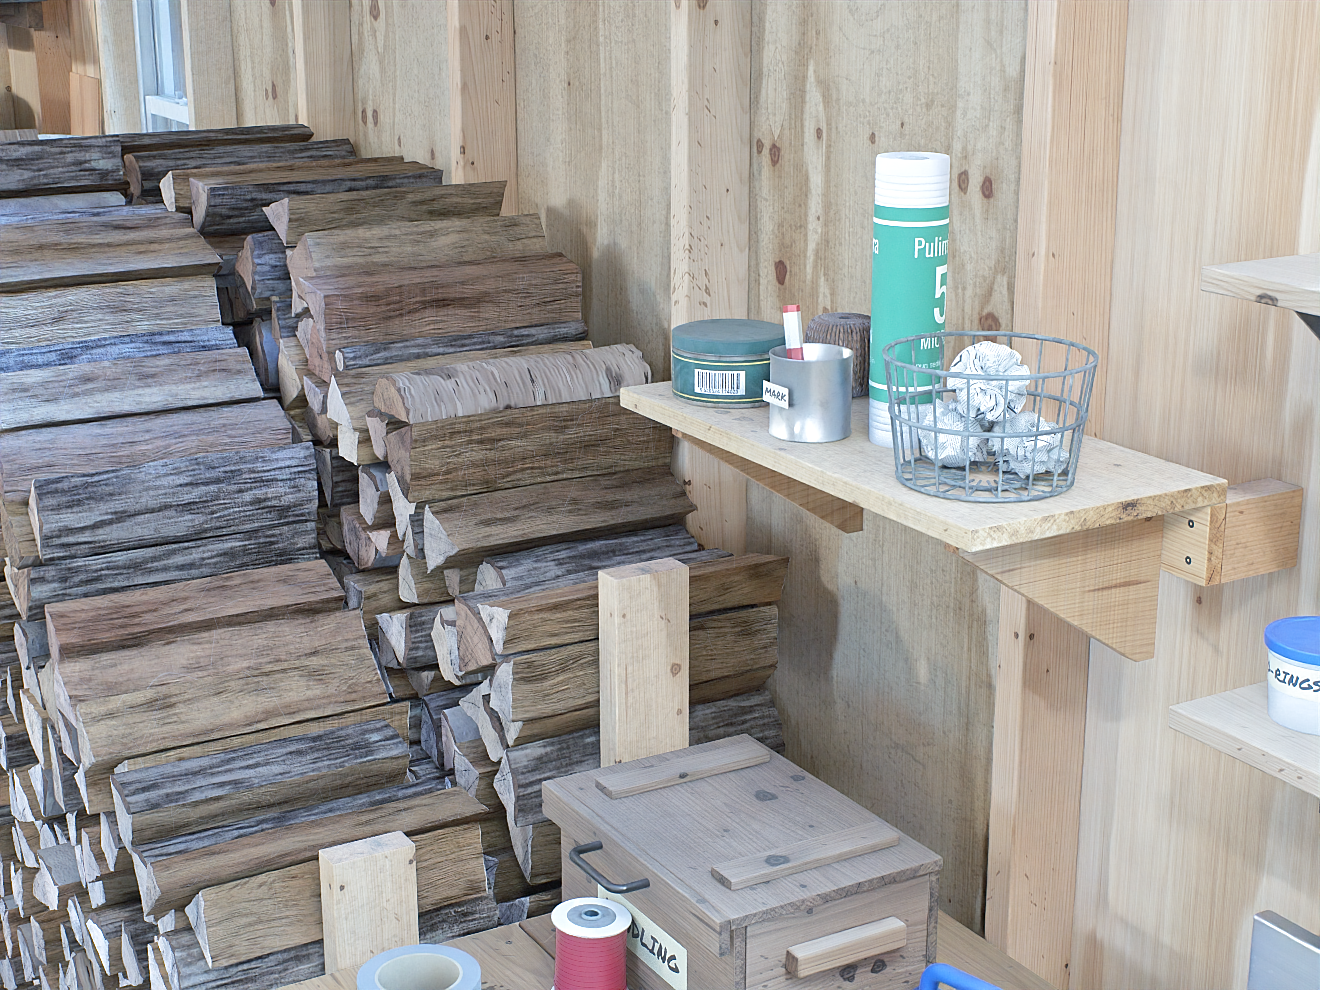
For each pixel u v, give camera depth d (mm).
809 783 2006
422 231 2550
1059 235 1822
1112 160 1832
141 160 3009
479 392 2296
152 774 2133
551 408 2308
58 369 2461
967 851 2195
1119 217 1849
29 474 2352
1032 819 1986
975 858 2184
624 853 1873
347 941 2008
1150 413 1850
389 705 2288
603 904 1930
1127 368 1868
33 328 2567
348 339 2445
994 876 2014
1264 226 1699
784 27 2275
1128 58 1810
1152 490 1624
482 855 2134
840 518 2069
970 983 1787
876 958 1842
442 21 3068
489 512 2291
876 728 2315
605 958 1885
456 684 2300
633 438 2389
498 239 2596
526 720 2118
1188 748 1870
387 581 2455
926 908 1859
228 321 2858
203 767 2151
